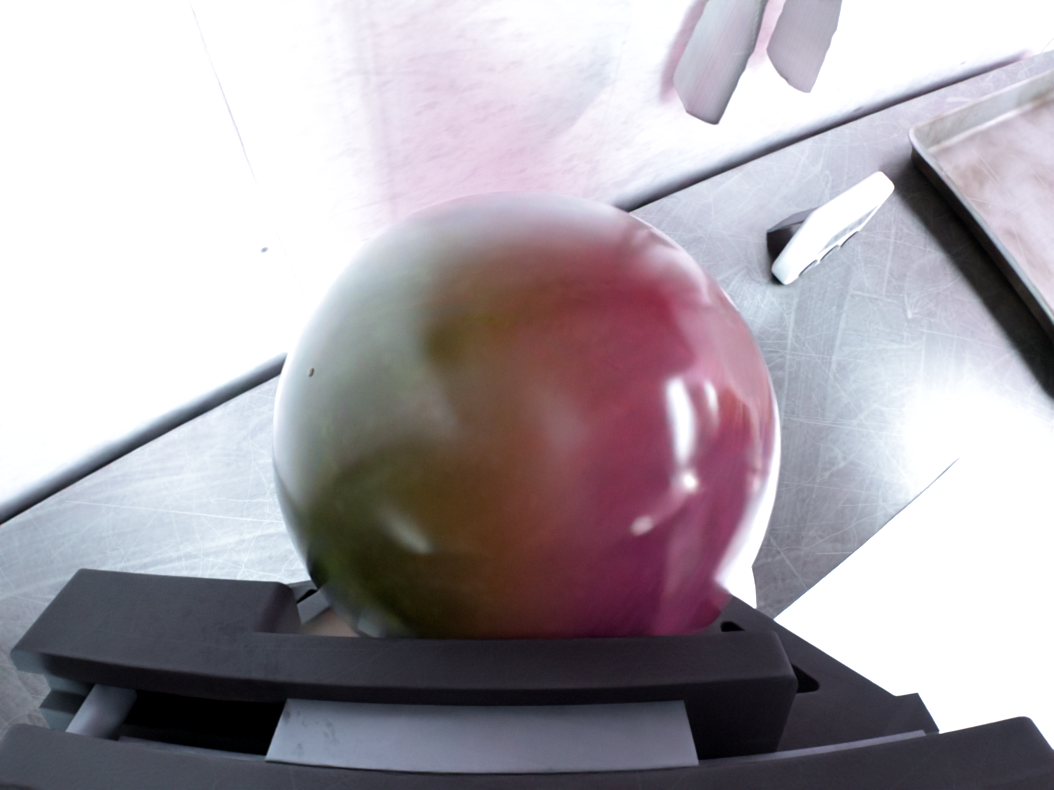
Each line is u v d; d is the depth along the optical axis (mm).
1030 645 322
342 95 234
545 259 74
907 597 328
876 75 456
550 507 66
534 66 275
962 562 338
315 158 255
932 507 349
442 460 66
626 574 69
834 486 349
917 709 83
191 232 249
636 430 68
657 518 69
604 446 67
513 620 69
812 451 356
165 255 251
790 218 401
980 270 419
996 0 436
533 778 51
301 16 193
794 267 373
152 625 67
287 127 232
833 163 437
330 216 291
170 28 167
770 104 416
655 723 59
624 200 433
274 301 319
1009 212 444
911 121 468
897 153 451
